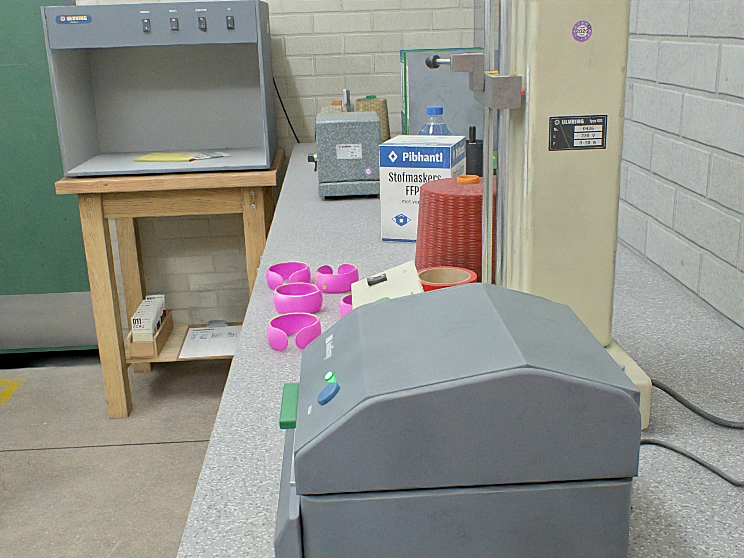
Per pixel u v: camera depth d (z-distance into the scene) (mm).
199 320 3355
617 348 916
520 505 583
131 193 2708
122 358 2877
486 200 978
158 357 2932
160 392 3117
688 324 1144
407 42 3074
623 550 601
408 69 2583
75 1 2980
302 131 3152
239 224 3246
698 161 1223
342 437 560
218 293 3325
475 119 2638
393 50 3080
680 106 1277
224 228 3248
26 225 3362
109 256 2771
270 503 749
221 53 2952
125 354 2961
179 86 2978
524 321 656
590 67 826
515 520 586
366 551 588
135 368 3291
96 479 2527
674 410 899
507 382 554
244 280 3314
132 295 3202
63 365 3398
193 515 734
